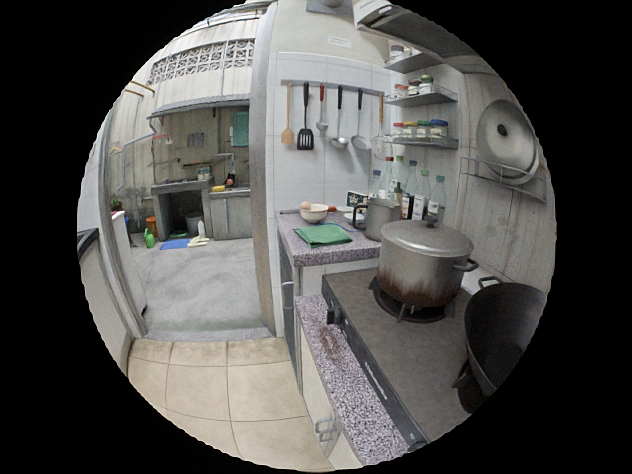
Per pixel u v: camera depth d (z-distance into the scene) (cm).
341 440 36.5
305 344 67.6
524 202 45.9
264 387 101.0
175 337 125.0
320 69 93.5
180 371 98.9
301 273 71.1
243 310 163.5
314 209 95.0
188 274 205.3
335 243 73.4
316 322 59.4
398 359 36.2
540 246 39.4
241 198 281.9
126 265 122.6
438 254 39.5
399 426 25.5
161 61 217.3
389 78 103.0
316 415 63.1
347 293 57.4
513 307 31.8
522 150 38.0
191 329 135.9
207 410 78.1
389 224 54.9
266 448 62.0
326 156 110.0
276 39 82.6
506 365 22.3
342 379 41.5
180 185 260.2
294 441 69.0
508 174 45.8
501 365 23.2
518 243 49.6
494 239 60.0
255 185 117.1
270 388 100.8
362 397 36.6
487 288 33.7
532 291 29.5
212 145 303.2
